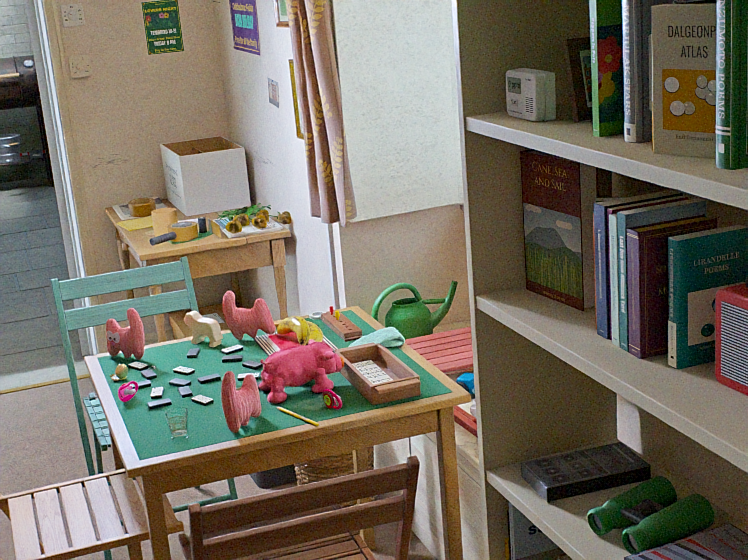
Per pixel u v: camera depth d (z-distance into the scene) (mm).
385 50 3400
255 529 2008
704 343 1534
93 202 4748
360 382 2537
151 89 4721
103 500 2701
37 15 4668
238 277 5044
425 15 3428
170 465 2298
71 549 2479
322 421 2421
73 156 4661
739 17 1245
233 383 2360
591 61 1543
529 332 1744
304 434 2385
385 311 3718
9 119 9550
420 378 2611
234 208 4519
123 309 3433
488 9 1802
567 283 1814
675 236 1500
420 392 2513
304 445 2436
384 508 2074
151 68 4700
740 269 1525
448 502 2584
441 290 3770
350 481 1991
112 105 4682
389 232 3656
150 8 4642
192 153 4659
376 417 2434
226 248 4060
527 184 1858
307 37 3239
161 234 4141
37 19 4672
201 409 2537
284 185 4138
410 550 3292
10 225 7985
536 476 1905
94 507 2670
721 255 1509
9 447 4241
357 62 3373
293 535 2038
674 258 1490
